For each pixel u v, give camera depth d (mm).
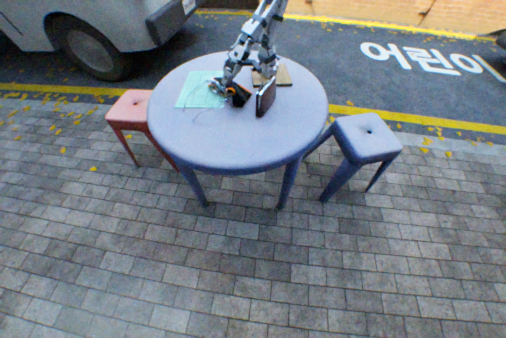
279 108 594
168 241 988
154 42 1430
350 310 818
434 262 924
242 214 1078
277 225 1044
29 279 861
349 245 981
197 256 950
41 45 1476
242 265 929
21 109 1597
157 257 942
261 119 565
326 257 949
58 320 775
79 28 1344
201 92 636
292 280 891
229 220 1058
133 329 770
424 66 2060
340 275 901
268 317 807
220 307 827
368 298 843
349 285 876
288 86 661
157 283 875
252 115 575
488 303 814
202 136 527
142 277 888
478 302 818
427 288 859
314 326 787
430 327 772
